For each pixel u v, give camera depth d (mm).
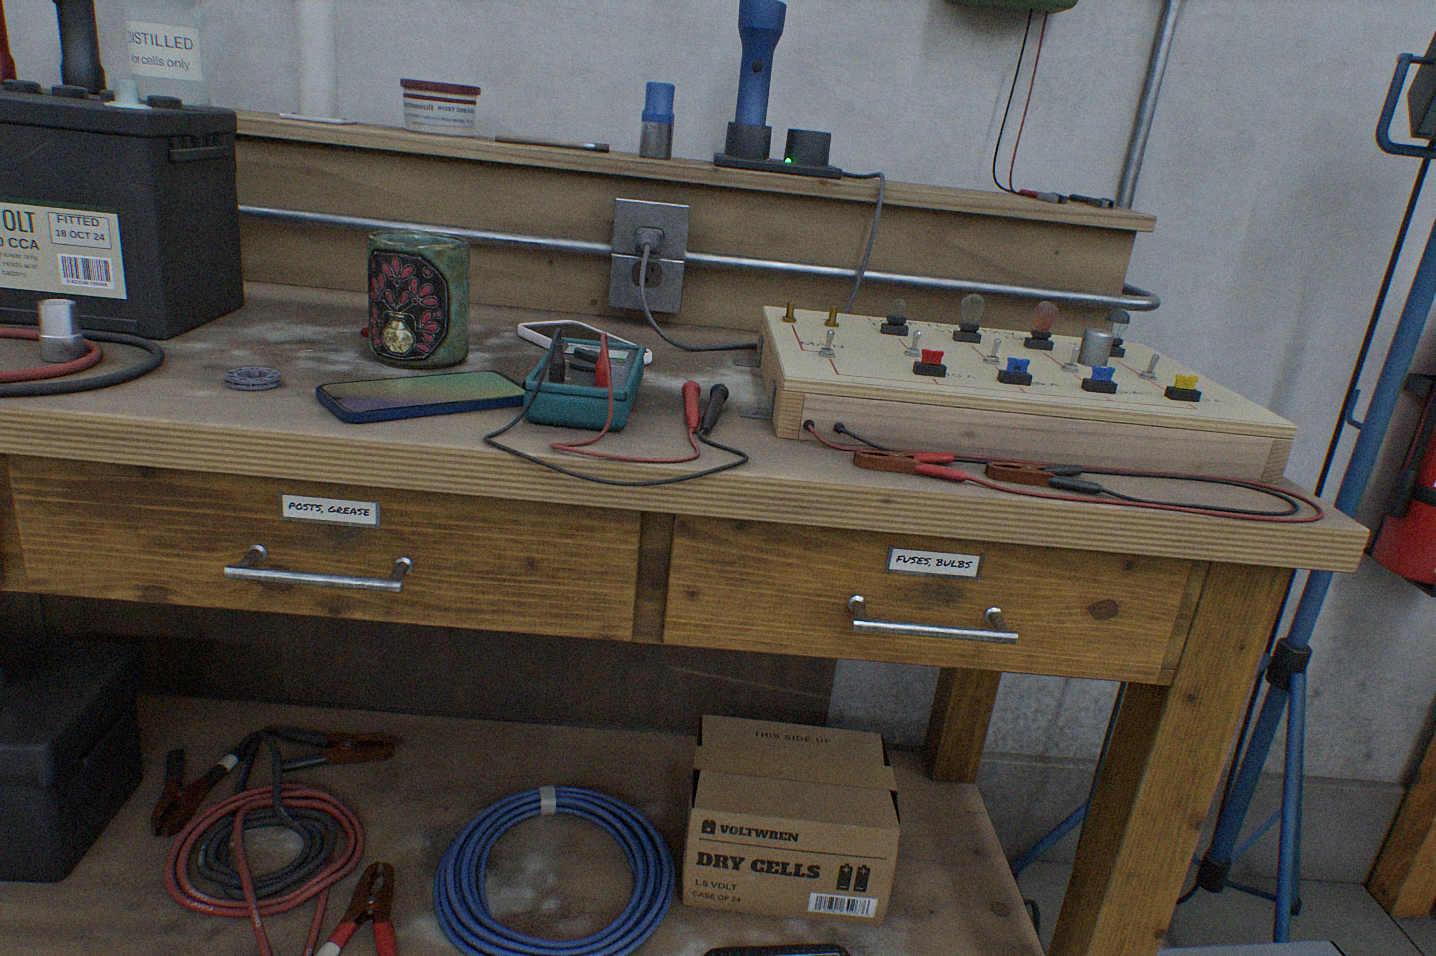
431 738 1446
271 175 1098
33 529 738
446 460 696
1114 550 731
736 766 1221
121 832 1210
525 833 1281
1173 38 1219
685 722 1553
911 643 786
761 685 1533
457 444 698
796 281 1151
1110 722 1370
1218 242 1310
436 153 1072
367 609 767
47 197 816
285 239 1124
